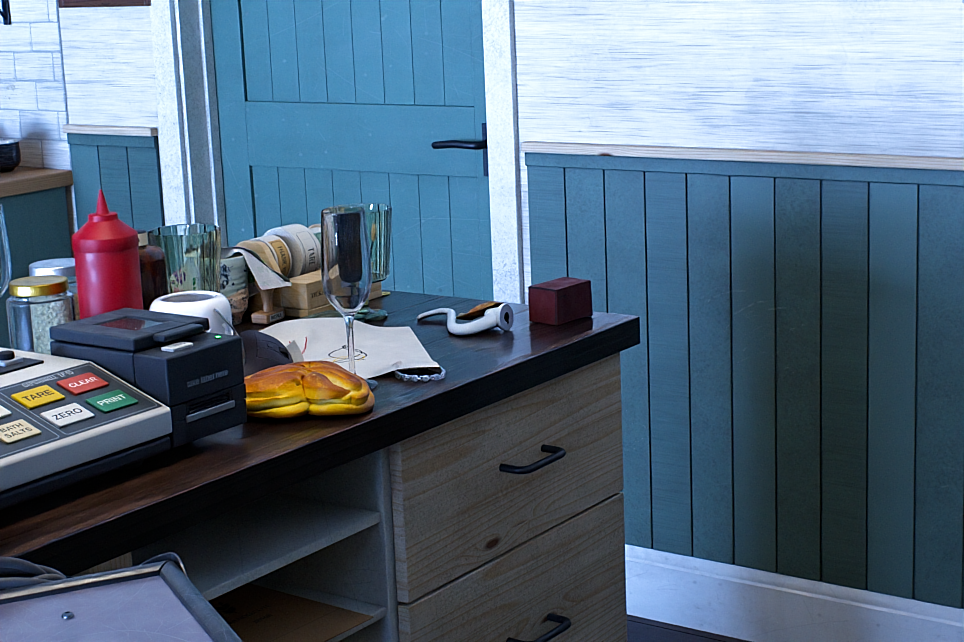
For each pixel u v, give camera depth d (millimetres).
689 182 3430
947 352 3182
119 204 4418
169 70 4208
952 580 3266
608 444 2406
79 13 4381
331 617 2034
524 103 3637
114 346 1813
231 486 1749
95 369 1817
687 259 3469
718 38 3342
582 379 2334
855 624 3397
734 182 3372
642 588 3682
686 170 3423
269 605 2080
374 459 2030
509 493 2214
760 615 3522
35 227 4442
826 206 3267
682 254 3472
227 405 1847
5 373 1794
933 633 3302
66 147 4497
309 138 4141
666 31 3406
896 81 3149
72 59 4430
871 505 3334
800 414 3386
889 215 3196
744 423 3465
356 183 4094
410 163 3975
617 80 3493
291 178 4212
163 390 1782
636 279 3547
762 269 3373
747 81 3324
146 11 4240
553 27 3558
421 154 3951
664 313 3524
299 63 4125
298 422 1924
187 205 4276
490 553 2192
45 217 4466
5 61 4571
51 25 4439
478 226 3907
